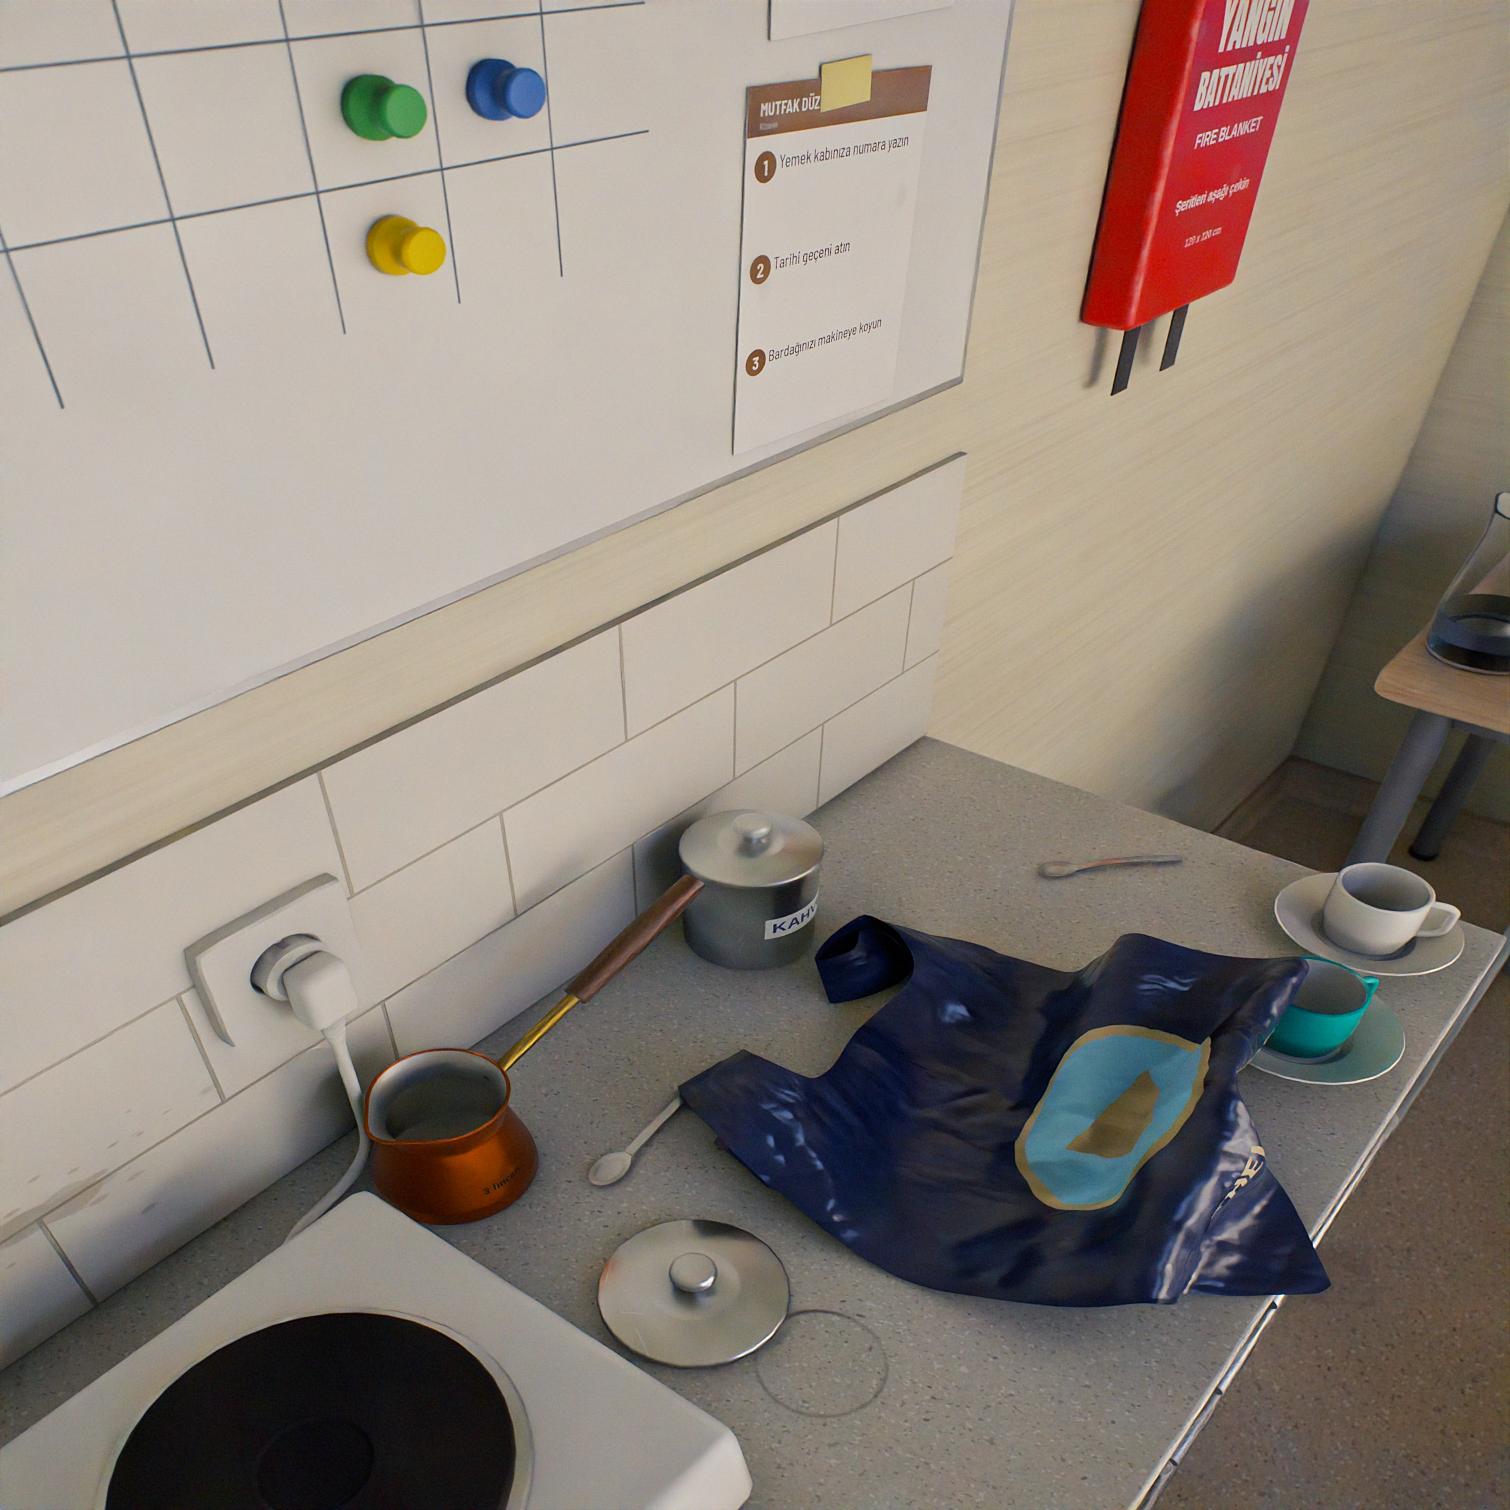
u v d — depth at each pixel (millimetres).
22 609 491
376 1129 728
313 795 658
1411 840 2391
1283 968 812
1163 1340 705
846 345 792
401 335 557
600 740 815
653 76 591
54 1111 630
